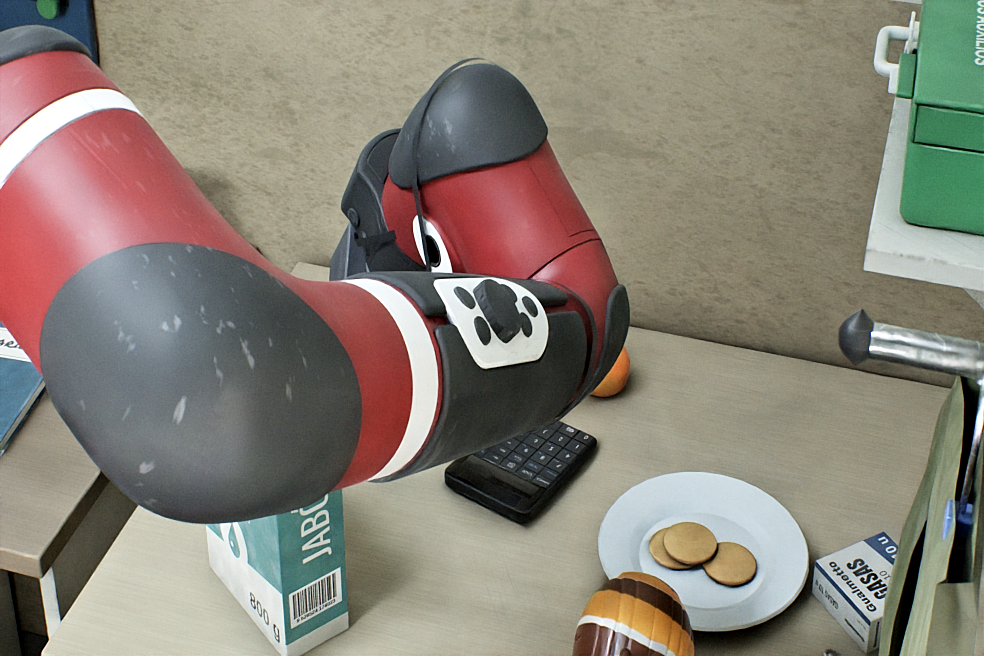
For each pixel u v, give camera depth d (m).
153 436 0.706
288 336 0.734
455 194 1.098
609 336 1.046
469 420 0.882
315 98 2.009
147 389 0.704
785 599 1.613
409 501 1.754
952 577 0.753
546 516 1.736
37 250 0.735
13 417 1.830
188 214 0.747
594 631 1.462
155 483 0.716
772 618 1.623
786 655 1.585
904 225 1.328
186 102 2.069
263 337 0.723
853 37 1.772
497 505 1.726
